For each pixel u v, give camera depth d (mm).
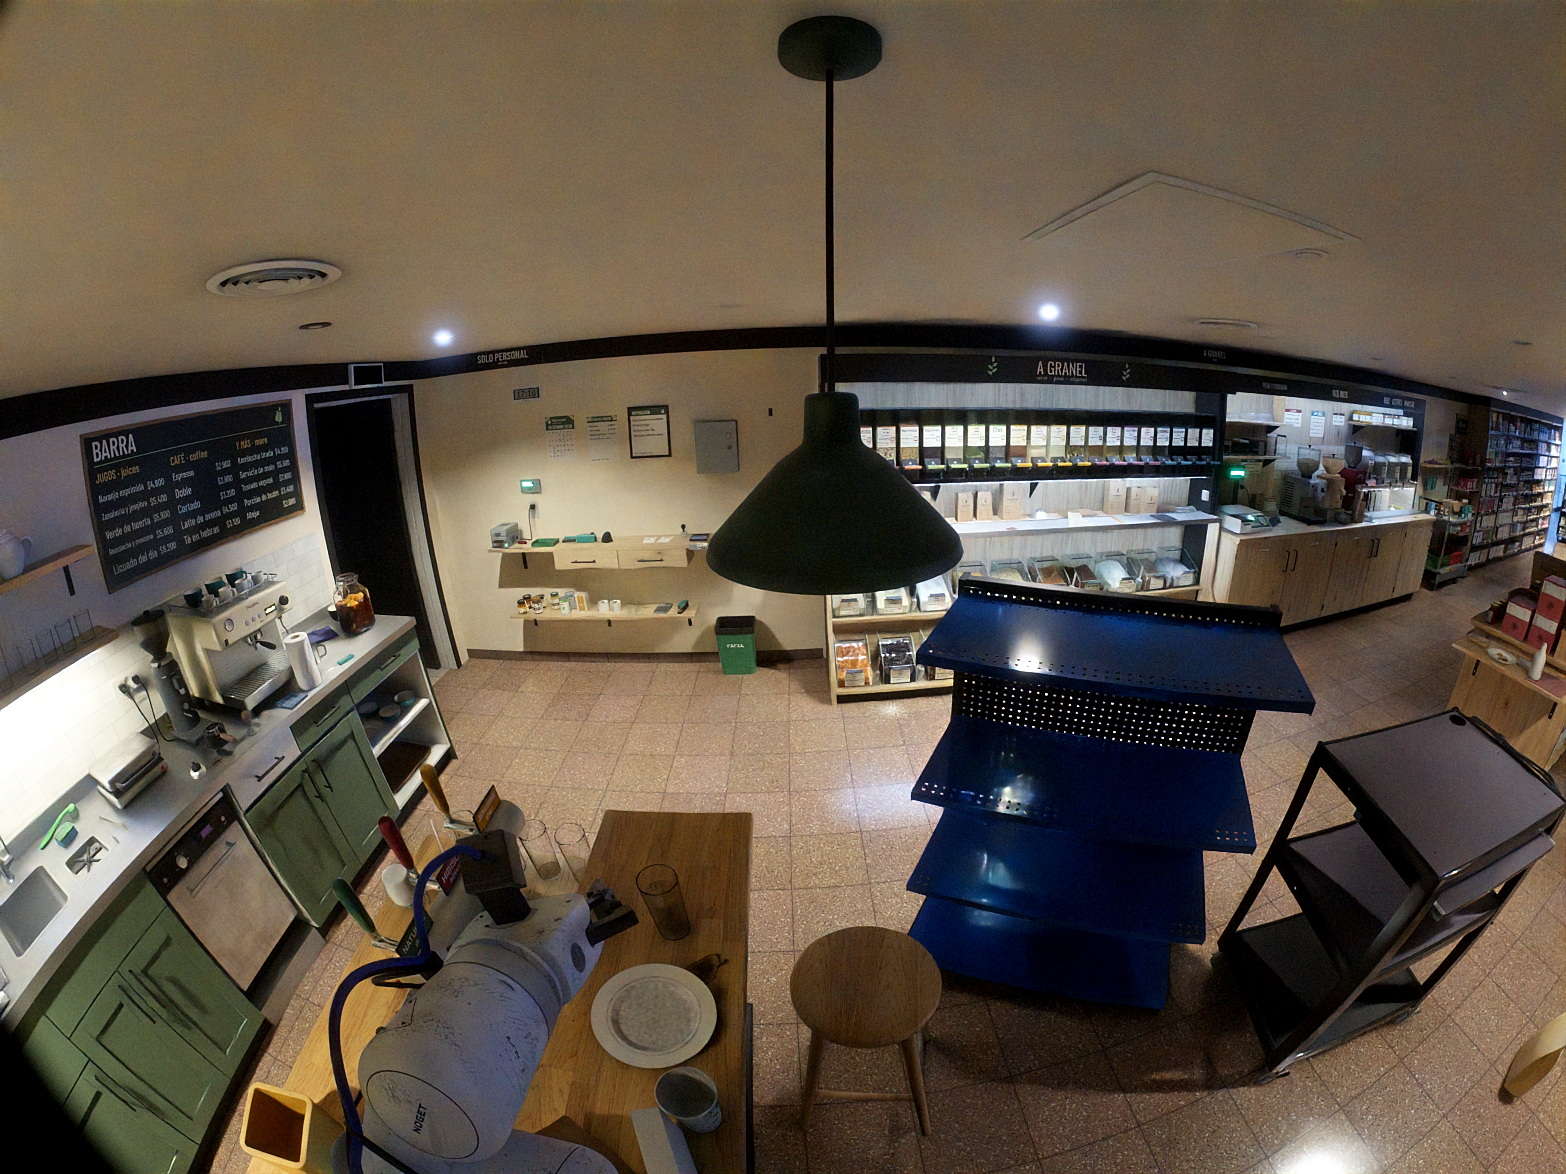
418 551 3162
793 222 1000
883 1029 807
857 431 453
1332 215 627
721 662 3620
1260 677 1025
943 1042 1241
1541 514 4779
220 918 650
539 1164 106
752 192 803
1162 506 3852
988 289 1856
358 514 3051
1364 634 3558
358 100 288
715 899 849
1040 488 3789
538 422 3296
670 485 3504
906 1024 818
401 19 214
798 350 3412
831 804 2445
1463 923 644
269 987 705
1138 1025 1183
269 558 1707
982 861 1523
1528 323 792
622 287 1563
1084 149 596
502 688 3236
